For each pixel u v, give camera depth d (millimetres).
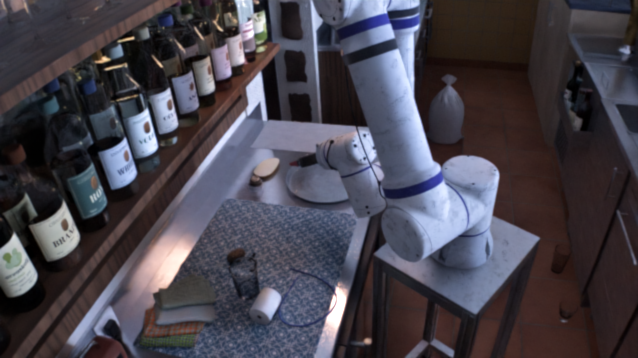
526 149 3585
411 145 1173
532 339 2236
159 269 1507
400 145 1171
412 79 1339
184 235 1634
